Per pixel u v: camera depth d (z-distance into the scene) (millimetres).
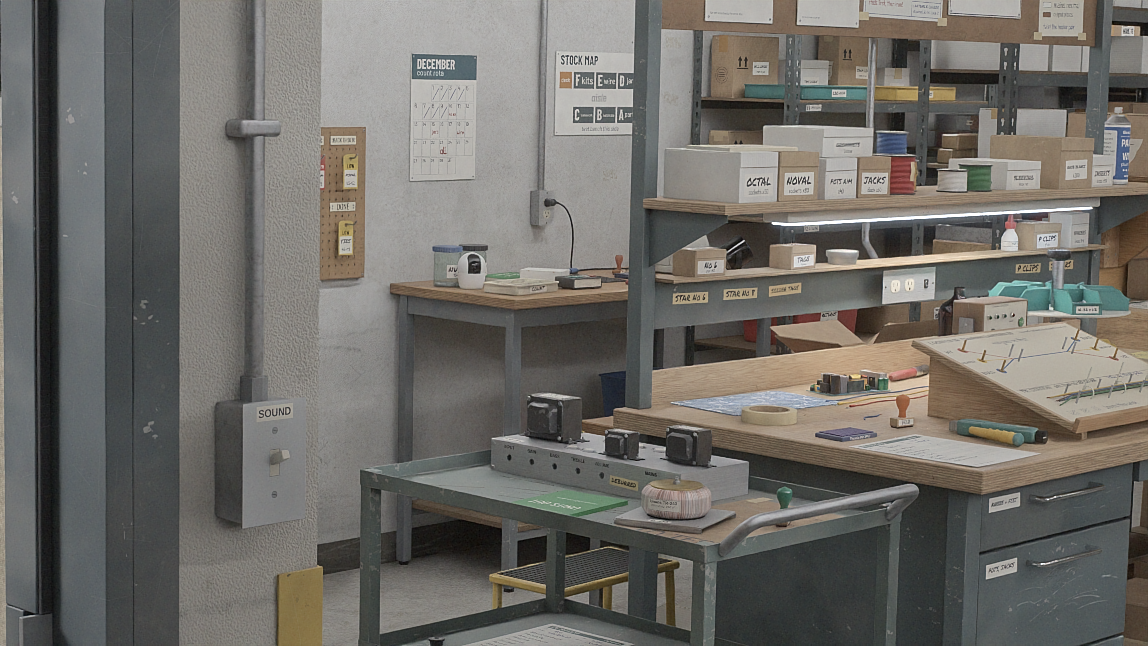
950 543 3982
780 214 4556
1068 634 4245
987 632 4042
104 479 1967
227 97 2034
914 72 8844
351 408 6916
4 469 2255
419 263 7059
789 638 4323
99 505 1976
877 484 4147
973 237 6229
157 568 2015
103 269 1946
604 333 7704
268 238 2084
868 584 4178
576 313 6811
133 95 1948
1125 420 4334
